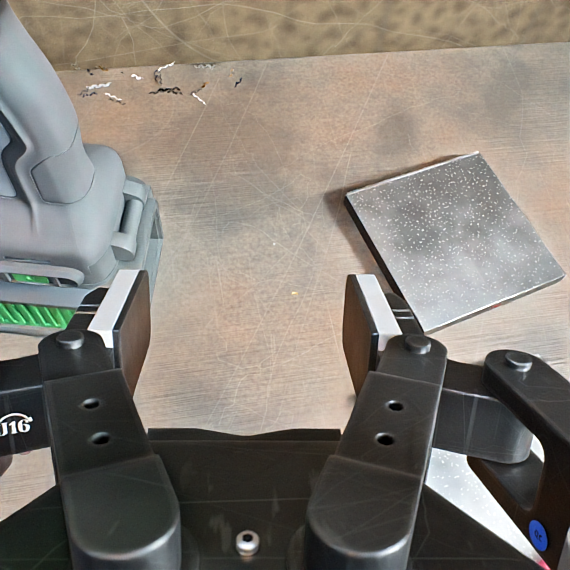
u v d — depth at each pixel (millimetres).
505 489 116
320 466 92
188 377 268
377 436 89
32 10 331
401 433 90
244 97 344
